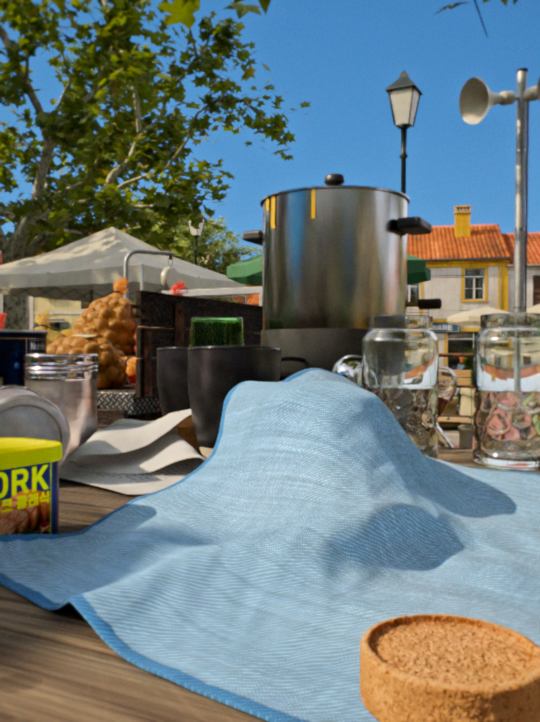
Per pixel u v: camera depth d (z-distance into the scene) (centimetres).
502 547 34.4
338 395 40.8
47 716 19.2
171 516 36.9
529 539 35.8
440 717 12.6
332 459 36.0
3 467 33.8
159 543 31.9
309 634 23.7
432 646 14.6
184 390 74.9
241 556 28.9
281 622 24.6
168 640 23.7
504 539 35.5
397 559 31.1
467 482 46.2
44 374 65.6
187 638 23.9
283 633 23.9
